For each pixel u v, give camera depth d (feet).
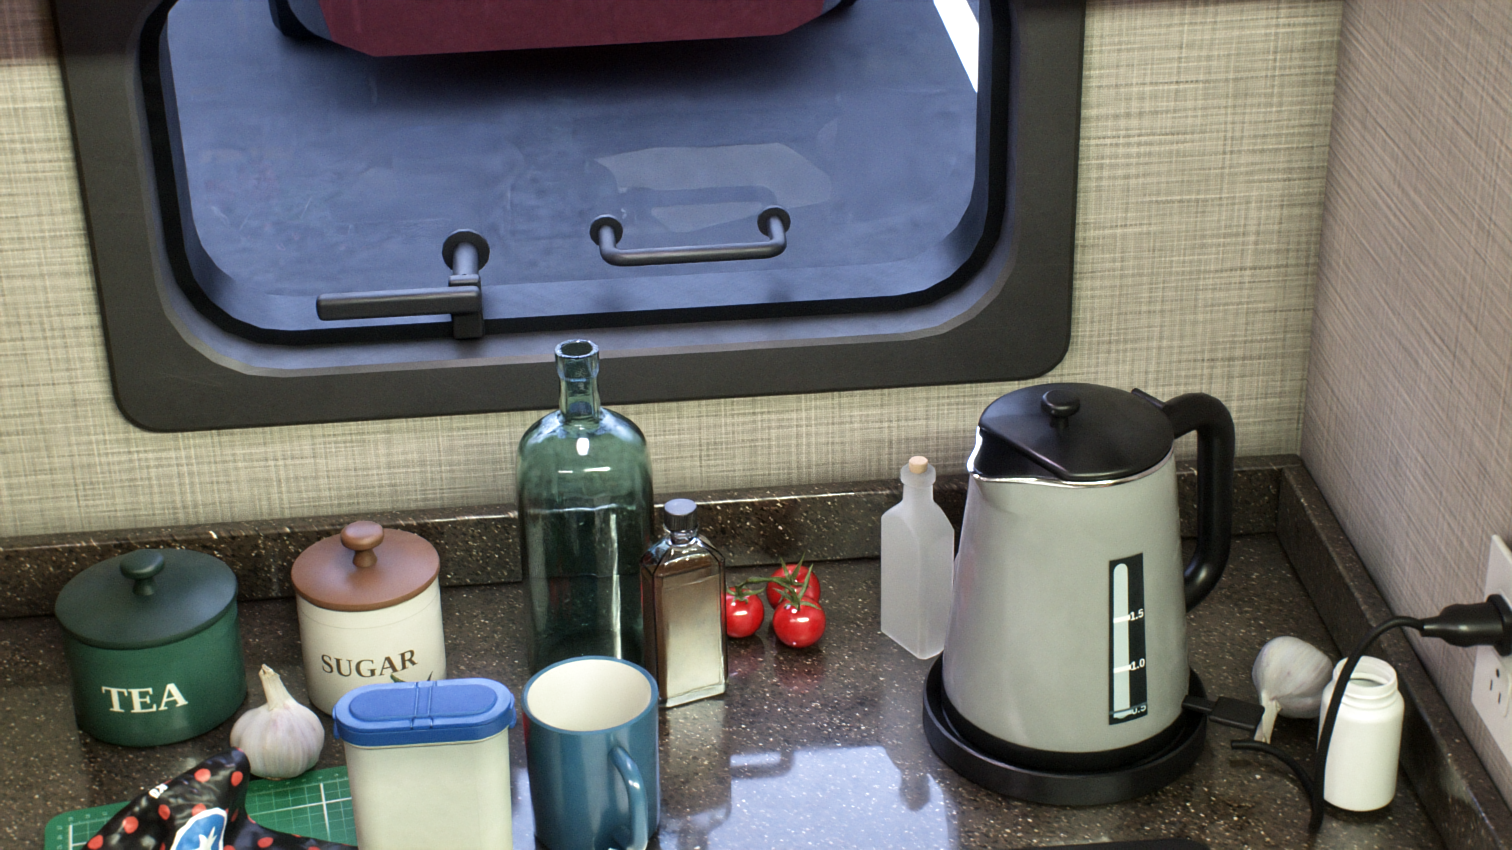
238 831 5.088
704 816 5.156
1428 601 5.222
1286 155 5.692
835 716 5.452
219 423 5.722
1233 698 5.255
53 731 5.475
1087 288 5.800
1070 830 5.095
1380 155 5.347
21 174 5.441
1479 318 4.837
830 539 5.970
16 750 5.418
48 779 5.325
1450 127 4.932
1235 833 5.080
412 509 5.889
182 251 5.660
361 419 5.759
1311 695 5.305
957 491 5.941
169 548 5.605
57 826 5.168
